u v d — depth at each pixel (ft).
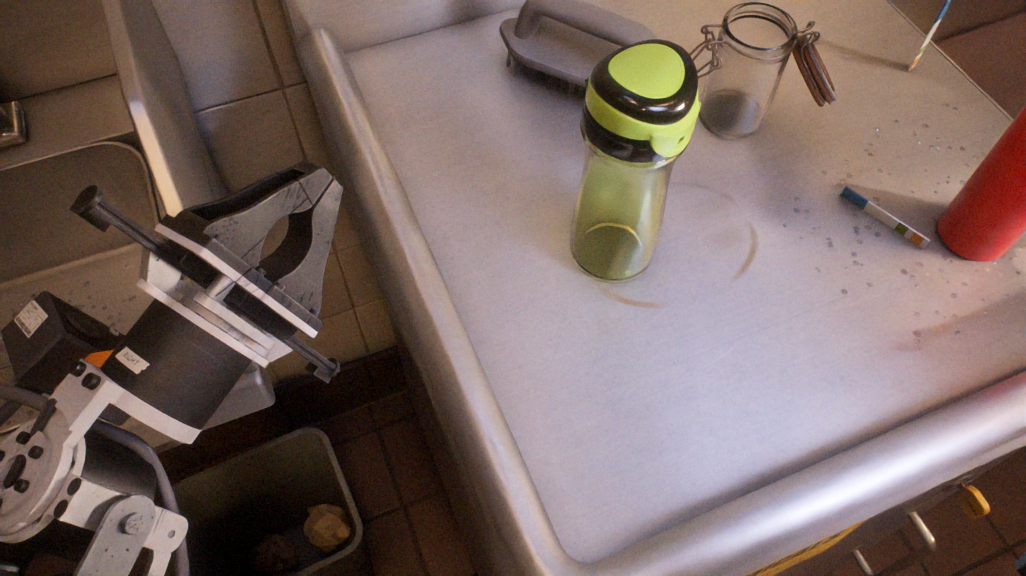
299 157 3.086
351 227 3.553
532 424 1.790
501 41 2.488
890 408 1.822
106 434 1.221
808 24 2.067
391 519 4.498
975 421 1.684
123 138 2.297
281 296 1.296
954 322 1.949
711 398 1.830
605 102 1.515
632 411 1.810
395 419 4.827
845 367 1.878
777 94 2.375
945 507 4.573
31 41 2.219
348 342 4.328
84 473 1.132
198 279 1.240
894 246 2.073
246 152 2.959
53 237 2.442
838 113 2.334
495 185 2.169
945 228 2.056
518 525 1.554
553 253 2.048
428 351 1.780
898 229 2.085
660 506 1.692
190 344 1.199
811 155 2.243
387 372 4.706
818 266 2.035
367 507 4.534
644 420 1.799
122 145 2.255
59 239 2.456
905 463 1.635
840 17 2.571
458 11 2.499
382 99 2.344
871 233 2.095
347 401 4.799
